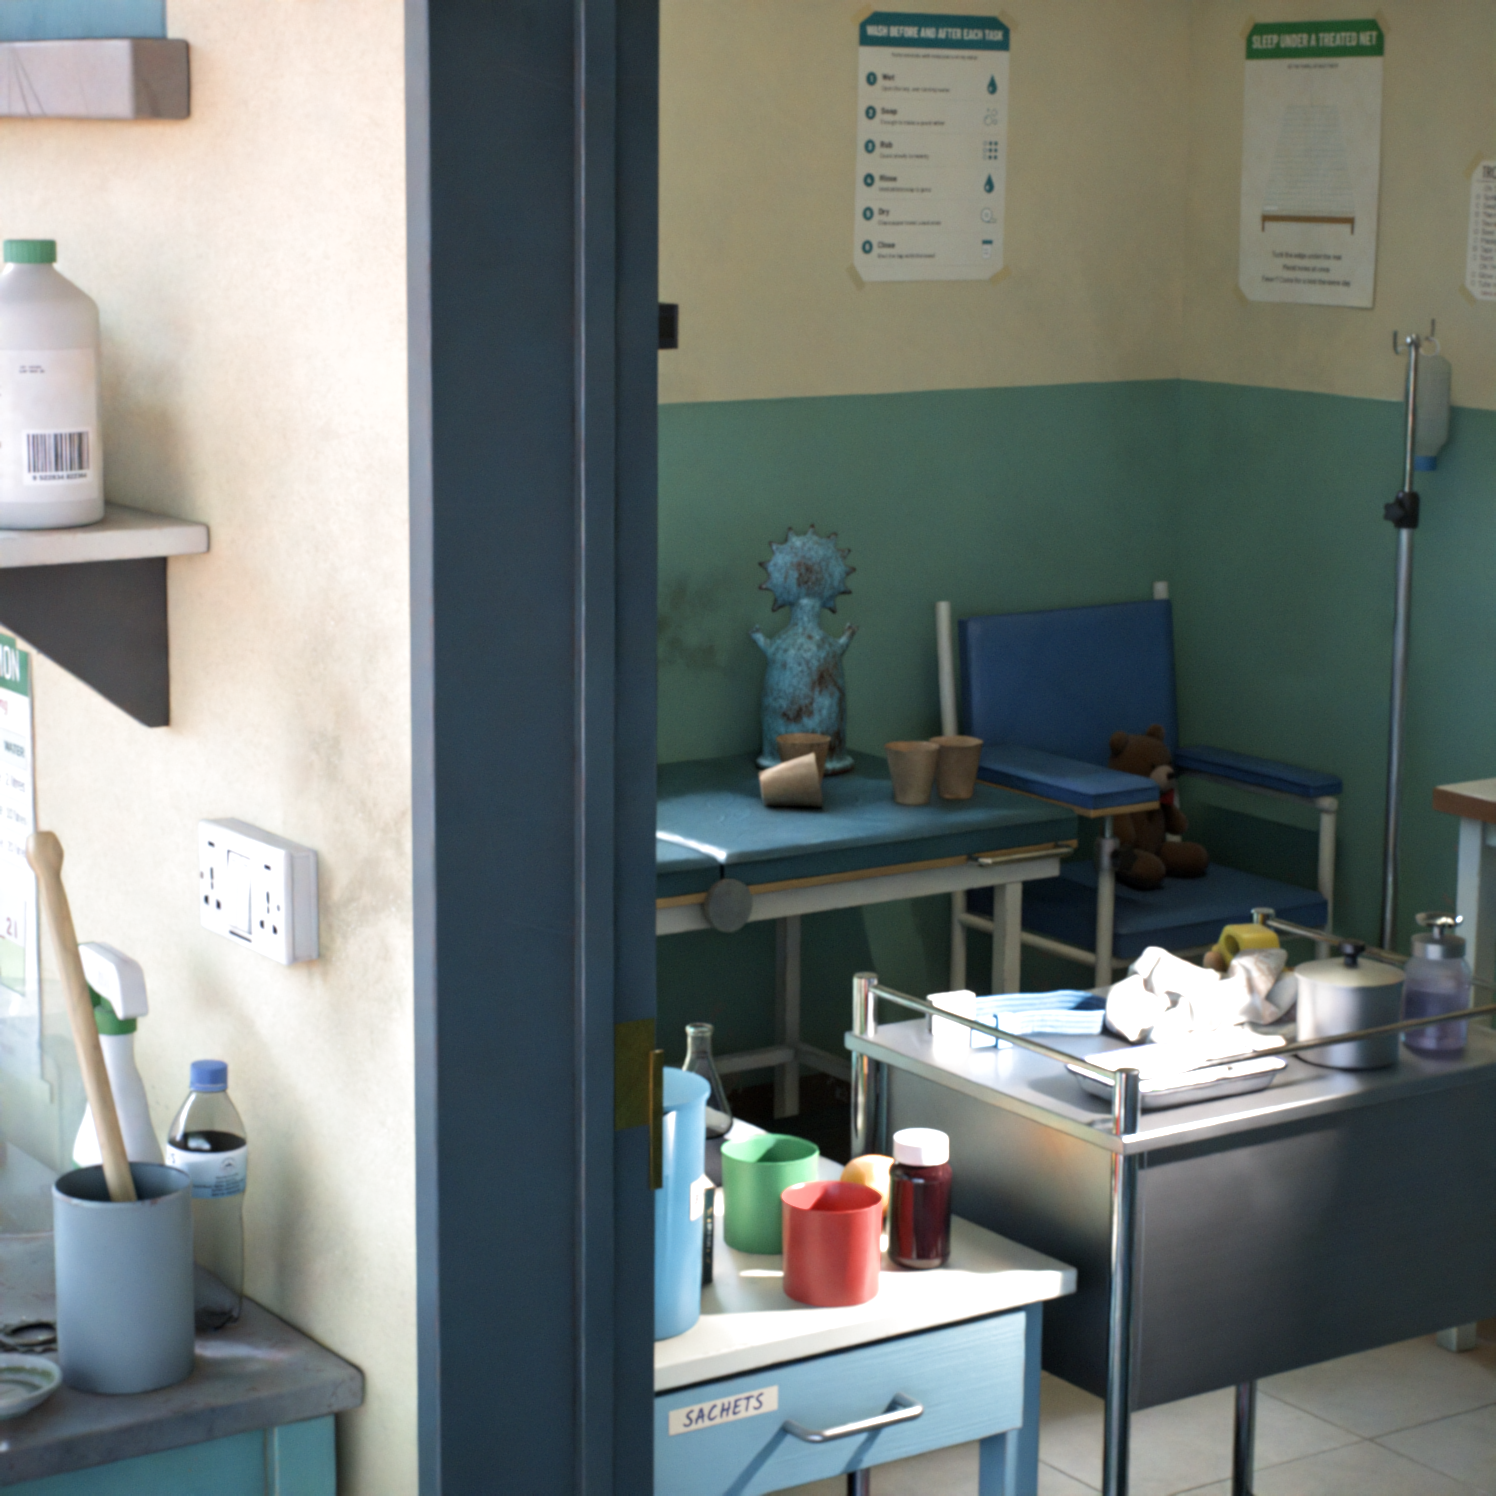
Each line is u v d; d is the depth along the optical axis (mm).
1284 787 5541
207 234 2592
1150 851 5578
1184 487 5885
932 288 5543
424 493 2339
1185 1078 3006
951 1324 2848
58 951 2579
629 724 2453
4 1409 2426
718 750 5449
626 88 2370
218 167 2565
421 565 2353
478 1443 2476
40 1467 2408
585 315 2366
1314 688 5664
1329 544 5602
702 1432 2713
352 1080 2524
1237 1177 2961
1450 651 5399
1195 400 5840
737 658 5442
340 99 2394
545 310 2361
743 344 5356
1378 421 5483
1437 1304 3128
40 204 2850
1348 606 5579
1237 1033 3116
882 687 5612
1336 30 5475
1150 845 5574
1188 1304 2952
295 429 2500
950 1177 2891
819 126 5372
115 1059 2682
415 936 2412
